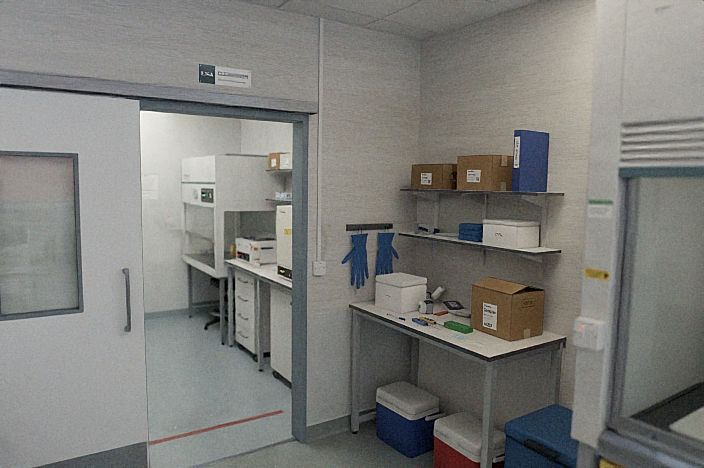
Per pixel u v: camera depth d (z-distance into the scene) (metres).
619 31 1.487
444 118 3.340
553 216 2.674
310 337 3.219
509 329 2.533
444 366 3.402
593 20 2.433
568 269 2.609
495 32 2.949
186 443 3.204
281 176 5.368
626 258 1.540
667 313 1.779
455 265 3.308
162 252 6.059
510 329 2.528
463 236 3.008
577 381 1.652
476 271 3.154
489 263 3.062
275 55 2.921
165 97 2.536
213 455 3.070
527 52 2.767
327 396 3.331
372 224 3.396
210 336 5.472
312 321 3.217
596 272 1.583
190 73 2.666
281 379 4.308
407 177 3.541
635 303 1.643
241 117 2.906
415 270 3.652
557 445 2.090
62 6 2.313
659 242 1.698
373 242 3.429
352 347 3.339
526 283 2.837
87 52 2.390
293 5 2.847
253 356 4.709
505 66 2.899
